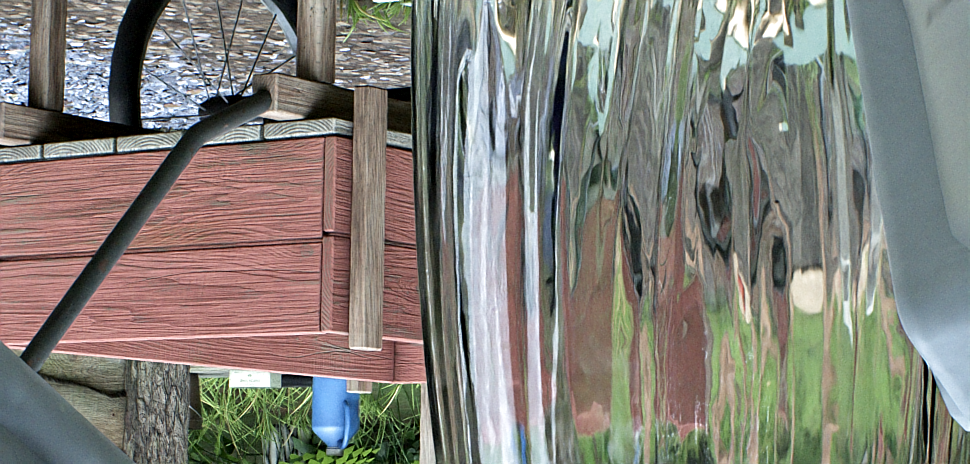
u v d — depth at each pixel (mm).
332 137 3290
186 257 3406
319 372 4182
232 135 3373
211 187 3388
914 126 66
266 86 3283
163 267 3425
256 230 3348
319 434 9562
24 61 5156
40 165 3544
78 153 3510
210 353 3971
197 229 3398
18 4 4572
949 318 62
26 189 3556
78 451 96
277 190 3332
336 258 3288
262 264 3340
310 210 3304
